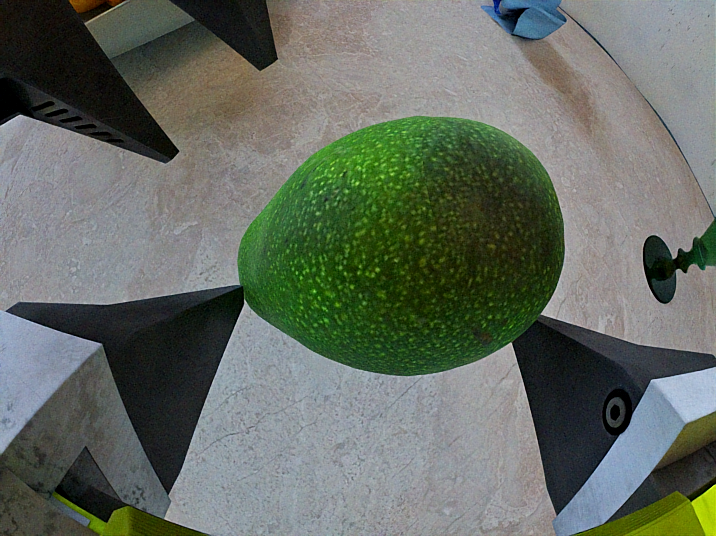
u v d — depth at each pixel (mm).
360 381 181
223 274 186
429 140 60
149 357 51
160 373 55
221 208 195
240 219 195
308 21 250
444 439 178
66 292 167
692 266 253
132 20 155
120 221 184
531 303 58
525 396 190
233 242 191
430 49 258
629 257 233
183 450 62
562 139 254
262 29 68
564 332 68
